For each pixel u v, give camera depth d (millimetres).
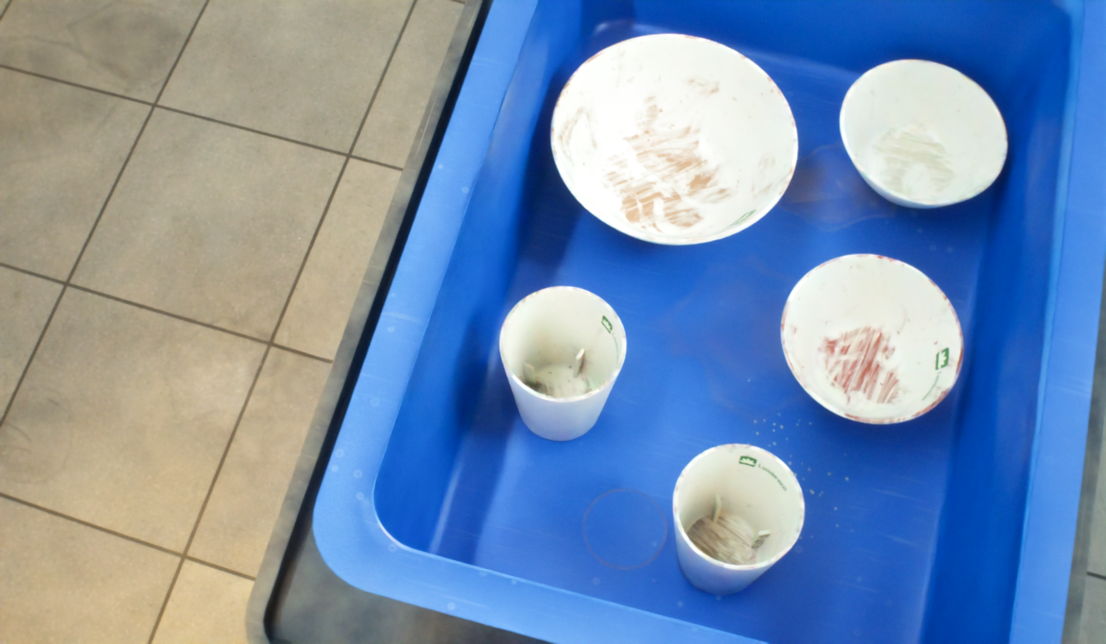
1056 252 842
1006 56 1001
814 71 1059
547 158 1015
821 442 931
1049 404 789
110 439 1854
